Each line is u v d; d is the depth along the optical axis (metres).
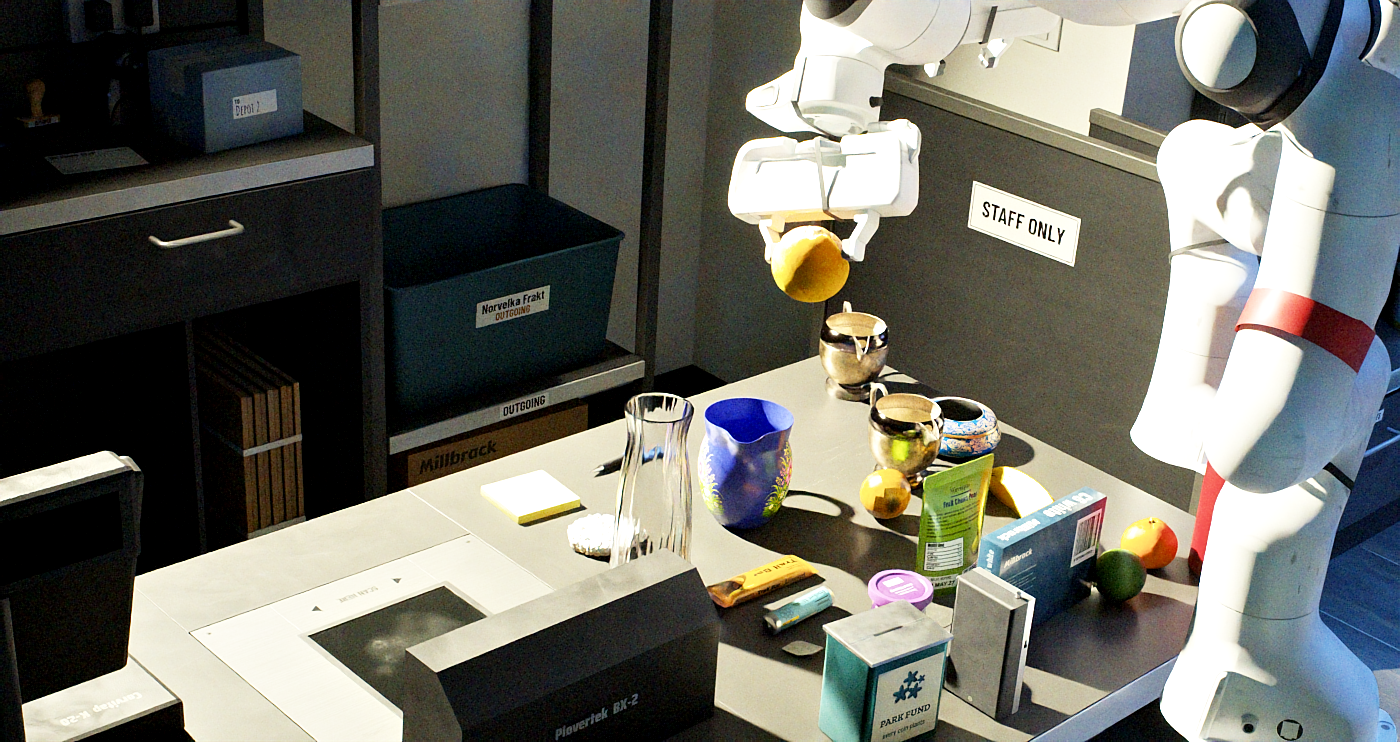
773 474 2.017
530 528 2.013
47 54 3.043
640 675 1.650
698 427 2.263
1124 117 3.402
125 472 1.298
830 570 2.001
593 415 4.255
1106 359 3.456
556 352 3.634
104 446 3.320
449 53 3.626
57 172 2.826
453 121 3.691
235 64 2.956
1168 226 3.292
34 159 2.863
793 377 2.415
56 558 1.282
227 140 2.980
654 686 1.669
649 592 1.666
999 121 3.442
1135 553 1.995
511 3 3.687
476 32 3.653
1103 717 1.854
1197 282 2.233
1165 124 3.534
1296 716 1.751
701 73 4.118
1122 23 1.677
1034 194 3.451
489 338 3.493
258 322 3.464
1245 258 2.265
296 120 3.073
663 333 4.332
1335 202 1.561
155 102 2.997
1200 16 1.528
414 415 3.442
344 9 3.427
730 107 4.119
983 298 3.595
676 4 3.993
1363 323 1.606
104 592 1.483
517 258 3.862
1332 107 1.545
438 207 3.692
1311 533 1.706
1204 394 2.272
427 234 3.693
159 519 3.243
